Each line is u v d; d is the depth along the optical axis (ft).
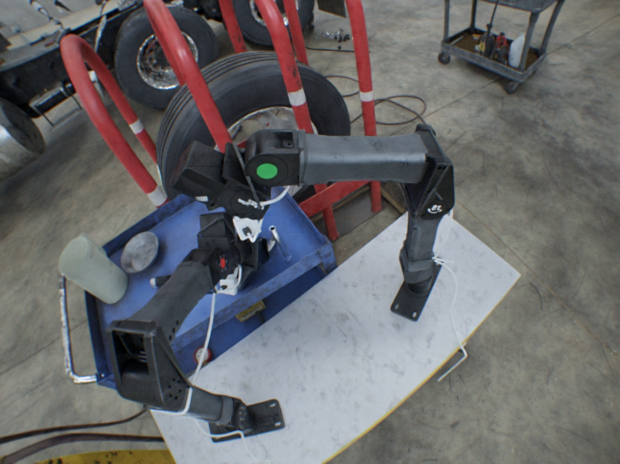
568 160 6.056
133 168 3.102
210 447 2.102
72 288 6.581
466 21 10.977
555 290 4.578
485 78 8.298
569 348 3.987
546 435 3.422
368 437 4.005
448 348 2.256
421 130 1.430
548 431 3.443
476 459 3.475
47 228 8.207
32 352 5.706
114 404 4.795
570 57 8.512
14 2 44.348
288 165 1.322
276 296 3.859
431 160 1.332
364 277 2.742
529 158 6.297
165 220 3.354
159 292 1.499
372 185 5.640
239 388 2.368
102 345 2.563
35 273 7.176
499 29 10.282
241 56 4.157
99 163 9.502
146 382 1.169
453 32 10.400
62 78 8.667
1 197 10.255
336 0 10.219
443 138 7.078
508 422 3.650
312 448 2.014
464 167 6.475
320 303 2.680
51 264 7.232
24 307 6.537
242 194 1.444
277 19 2.903
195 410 1.459
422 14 11.816
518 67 6.949
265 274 2.745
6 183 10.886
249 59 4.074
